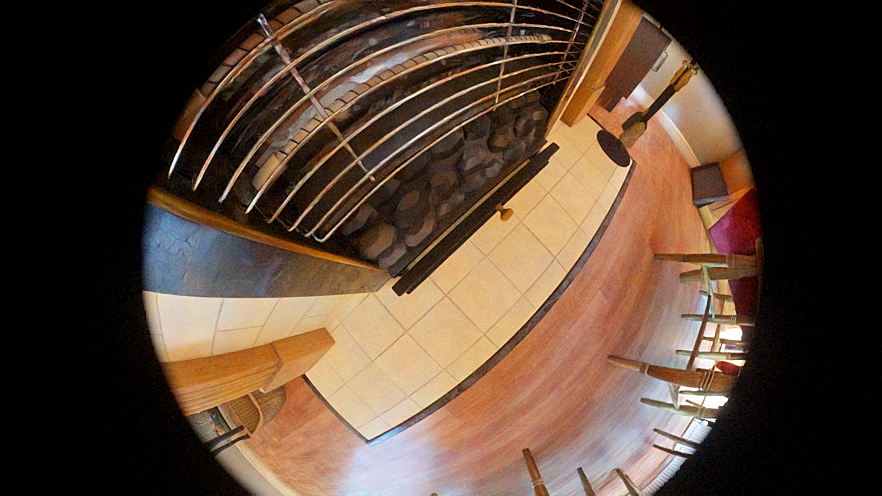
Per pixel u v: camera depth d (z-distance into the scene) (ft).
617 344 1.119
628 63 0.637
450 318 1.069
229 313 0.276
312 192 0.432
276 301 0.476
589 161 1.234
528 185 1.192
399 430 0.934
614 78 1.003
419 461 0.984
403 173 0.639
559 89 0.636
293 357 0.638
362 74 0.343
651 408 0.905
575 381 1.090
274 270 0.296
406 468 0.960
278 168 0.169
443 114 0.463
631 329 1.131
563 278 1.100
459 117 0.467
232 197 0.171
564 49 0.398
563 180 1.200
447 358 1.032
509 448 1.000
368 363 1.026
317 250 0.378
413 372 1.018
